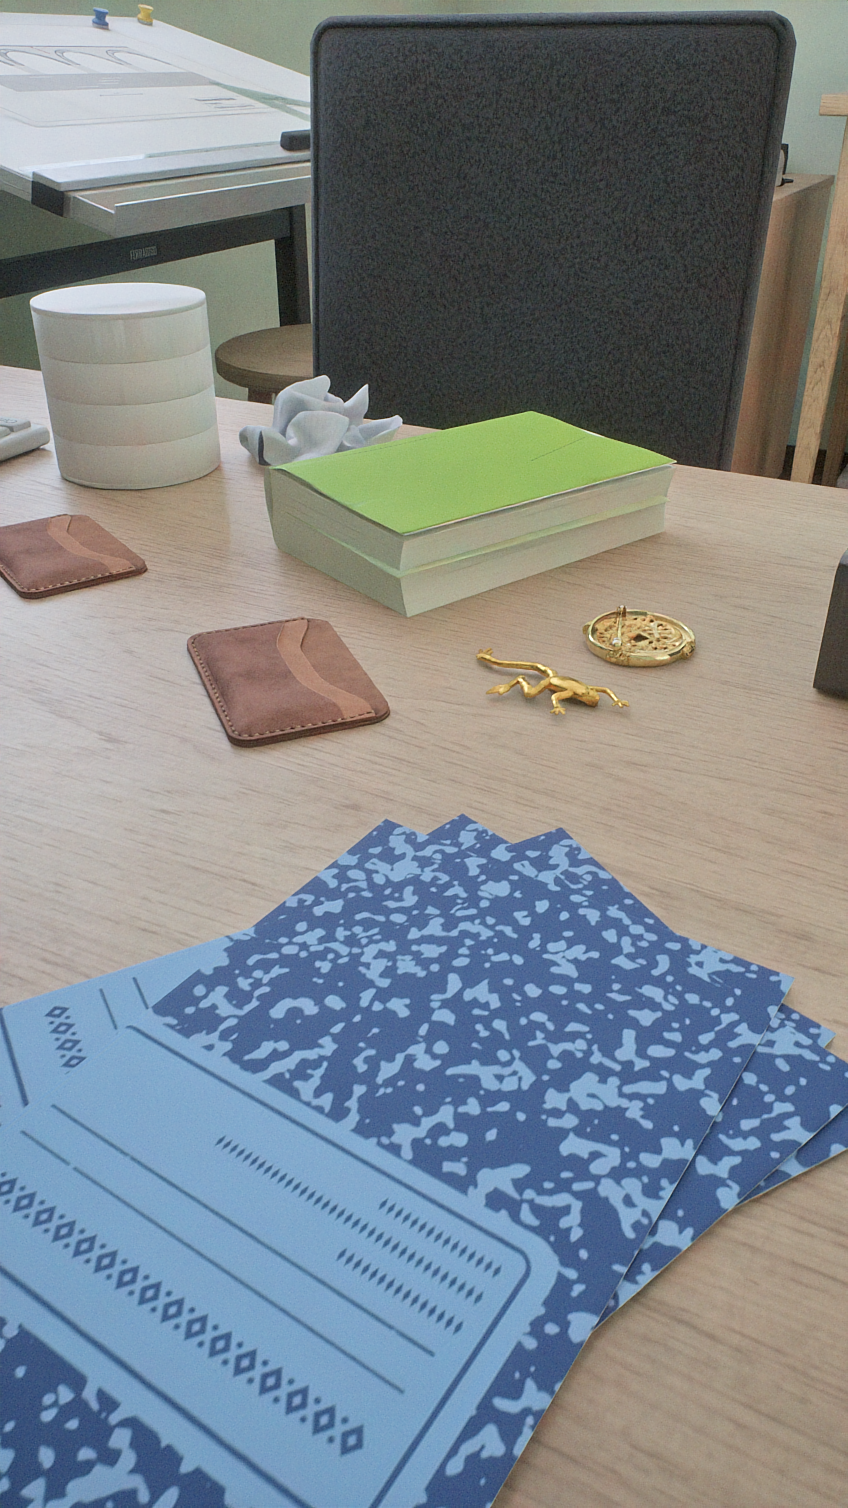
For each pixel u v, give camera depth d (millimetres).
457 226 1033
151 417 655
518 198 999
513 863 360
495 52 962
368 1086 281
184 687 464
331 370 1136
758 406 2581
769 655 489
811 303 2850
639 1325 231
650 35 912
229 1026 299
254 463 719
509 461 590
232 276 2387
